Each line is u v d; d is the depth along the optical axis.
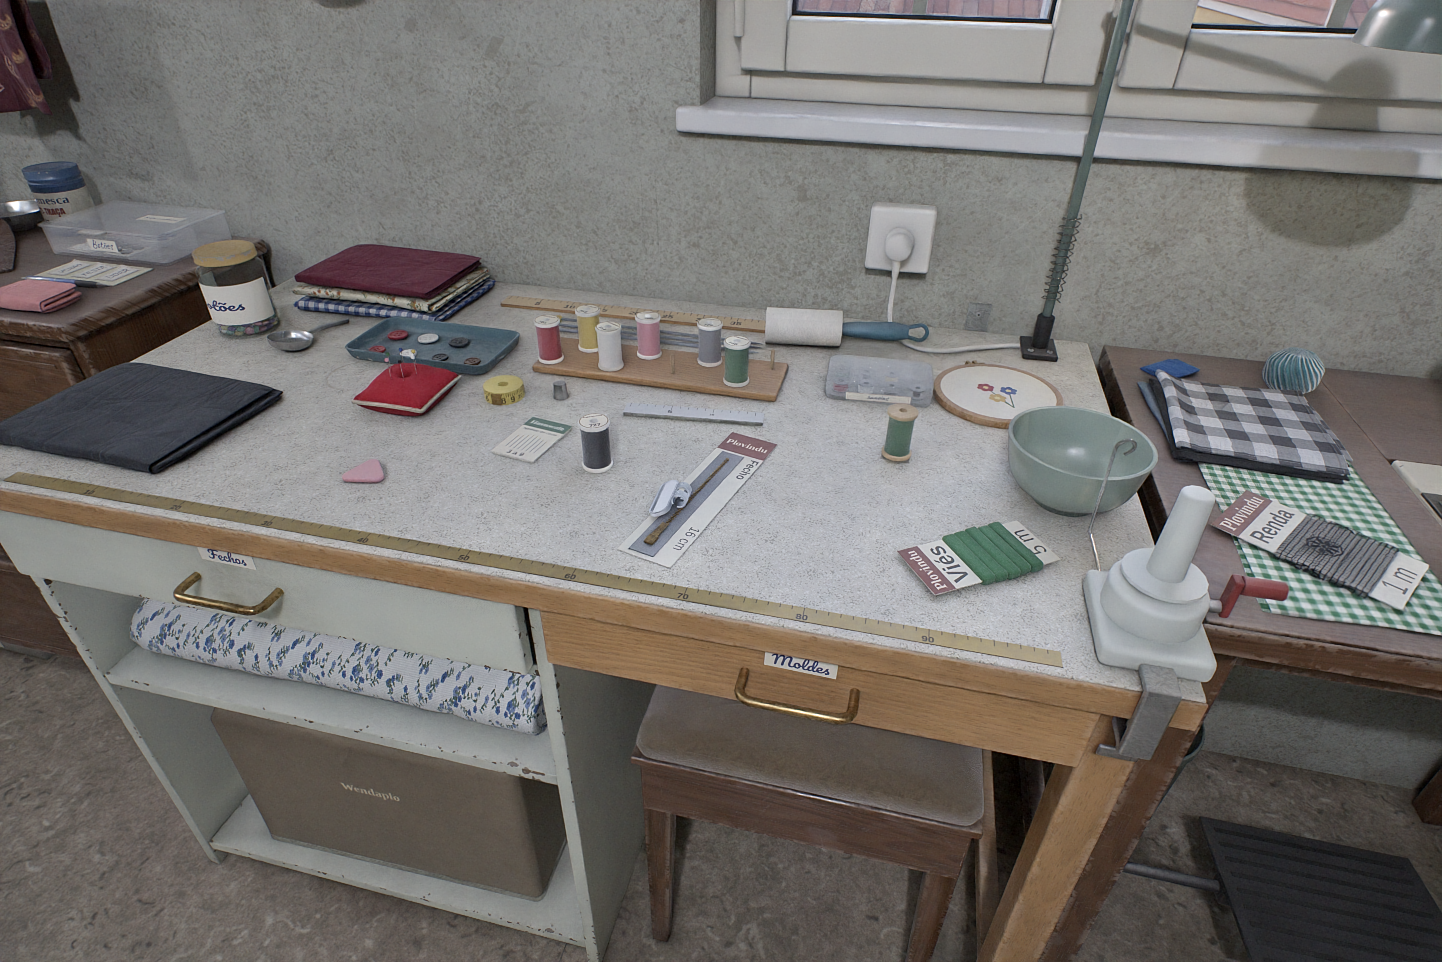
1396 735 1.331
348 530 0.729
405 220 1.237
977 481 0.808
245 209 1.294
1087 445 0.802
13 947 1.144
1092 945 1.164
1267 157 0.910
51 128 1.296
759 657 0.680
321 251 1.304
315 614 0.796
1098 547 0.723
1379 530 0.746
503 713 0.906
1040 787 1.226
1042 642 0.624
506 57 1.066
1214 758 1.433
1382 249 0.951
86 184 1.341
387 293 1.093
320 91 1.154
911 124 0.978
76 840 1.279
